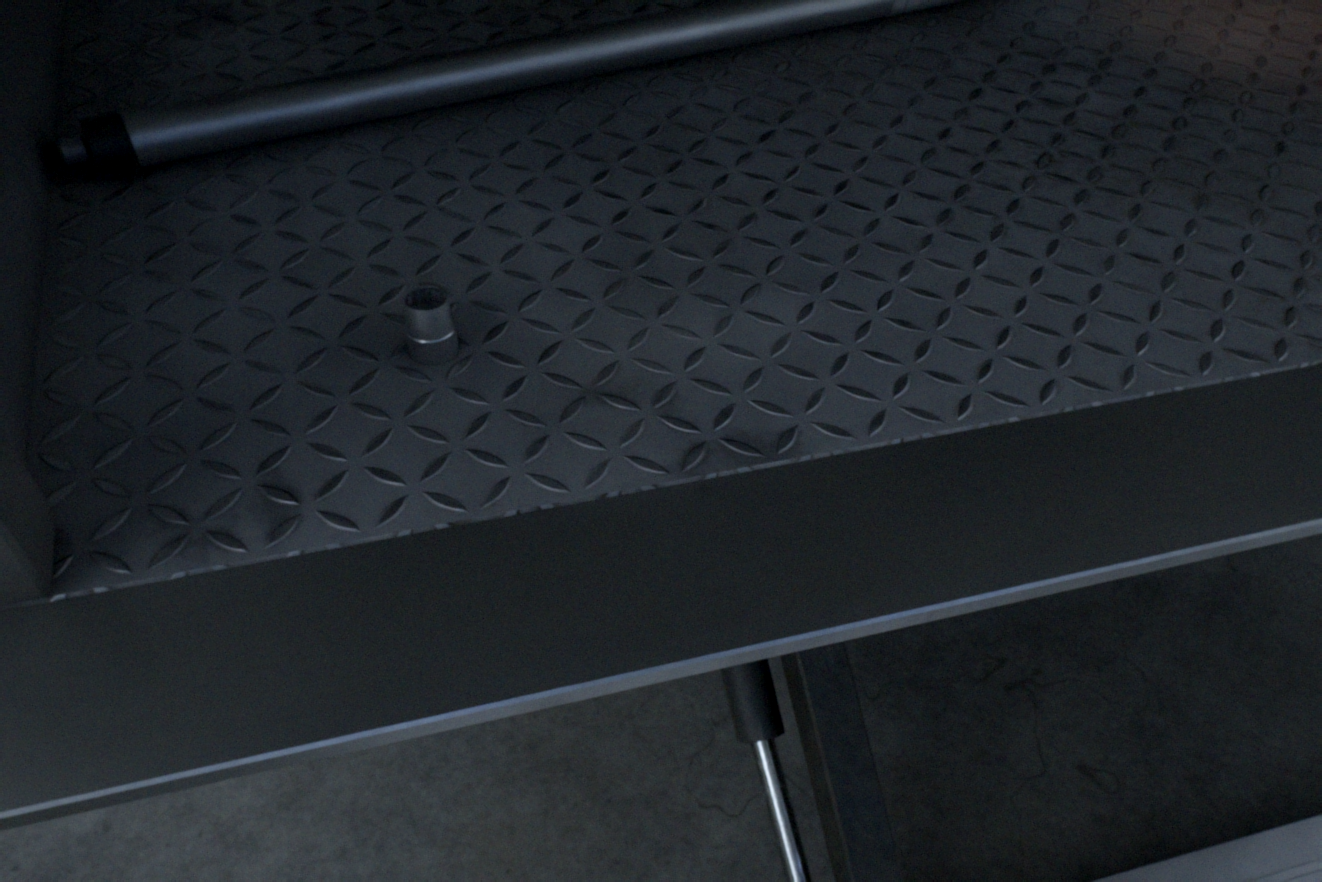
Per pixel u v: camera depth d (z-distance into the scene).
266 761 0.507
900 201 0.837
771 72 0.971
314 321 0.717
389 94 0.864
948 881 1.461
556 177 0.844
